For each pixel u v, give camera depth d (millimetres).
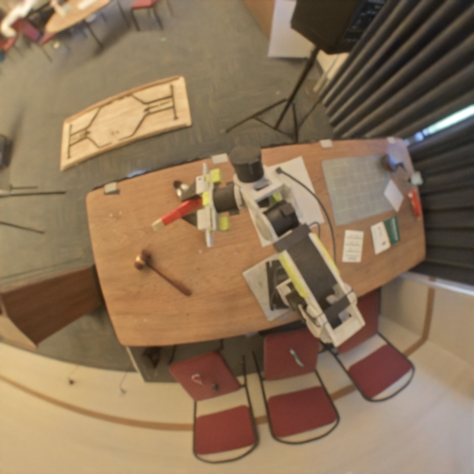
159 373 1401
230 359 1409
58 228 1753
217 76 1814
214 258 708
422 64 488
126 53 1843
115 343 1704
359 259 705
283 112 1366
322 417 602
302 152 723
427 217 824
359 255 706
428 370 604
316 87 1727
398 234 706
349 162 719
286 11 1189
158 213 715
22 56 1858
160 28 1861
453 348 568
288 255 289
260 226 313
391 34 576
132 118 1777
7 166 1767
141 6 1403
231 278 705
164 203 716
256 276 688
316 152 723
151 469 482
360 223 712
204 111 1796
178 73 1818
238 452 626
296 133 1396
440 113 524
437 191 720
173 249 709
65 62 1860
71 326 1707
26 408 649
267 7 1353
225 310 700
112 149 1768
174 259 708
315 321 246
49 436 498
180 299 702
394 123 922
